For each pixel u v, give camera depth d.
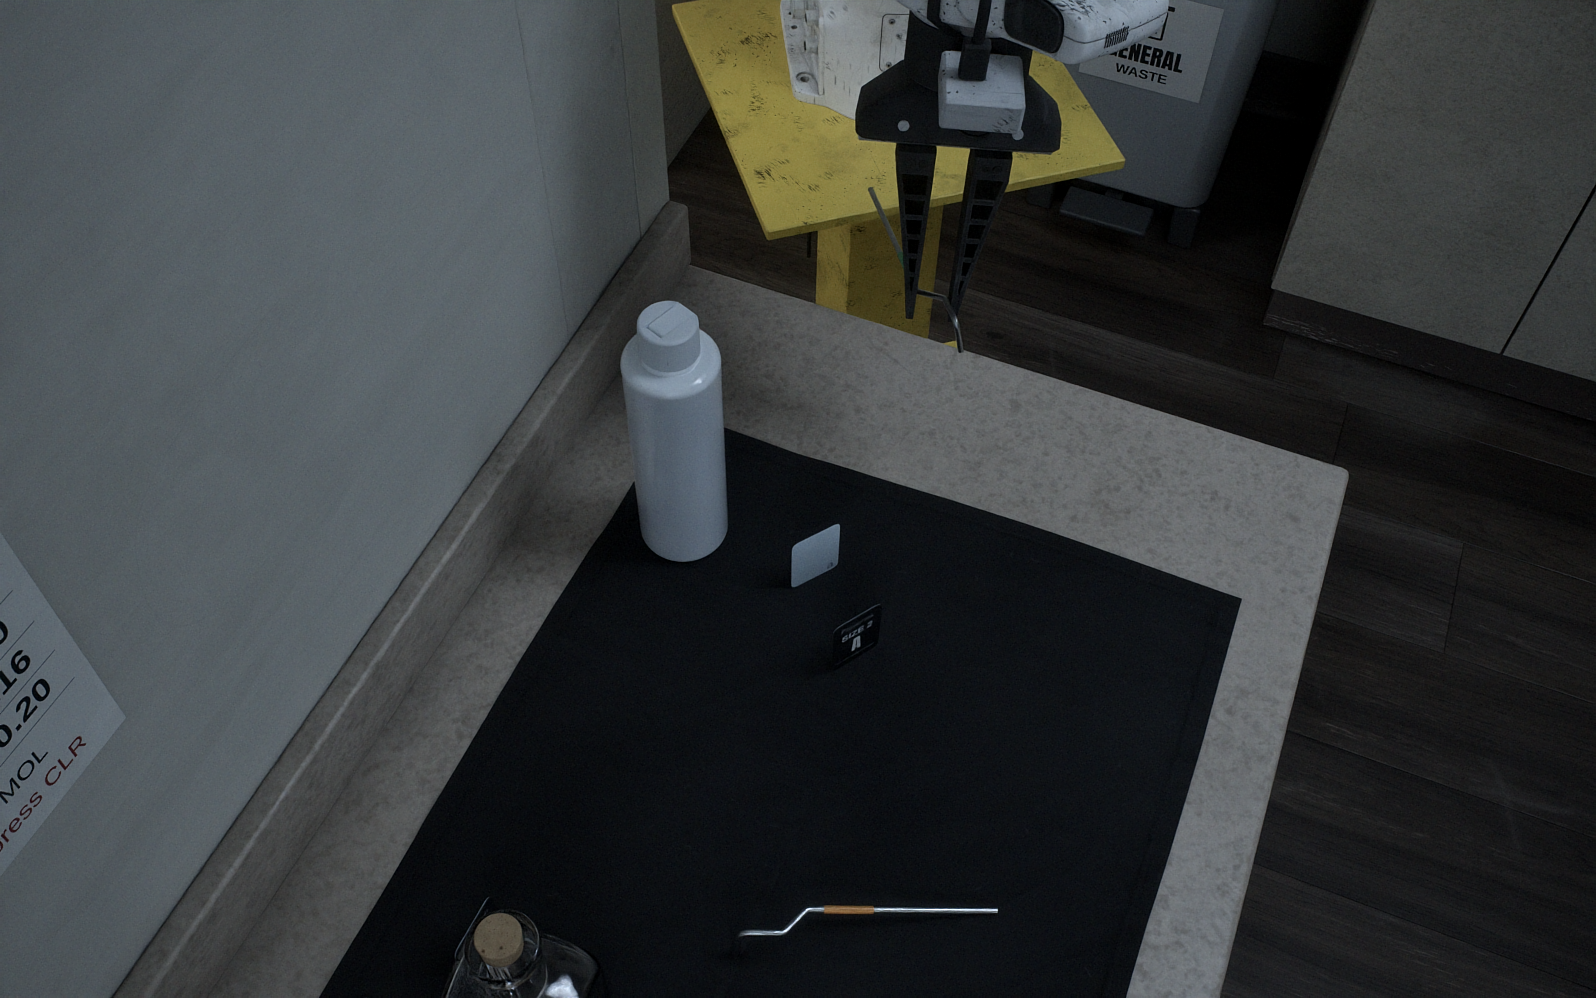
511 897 0.720
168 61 0.495
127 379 0.526
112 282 0.504
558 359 0.862
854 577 0.834
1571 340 1.905
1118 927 0.715
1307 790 1.710
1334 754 1.738
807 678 0.795
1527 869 1.657
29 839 0.554
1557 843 1.676
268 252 0.579
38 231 0.466
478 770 0.760
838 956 0.705
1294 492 0.876
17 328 0.471
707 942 0.708
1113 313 2.158
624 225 0.898
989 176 0.749
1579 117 1.682
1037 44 0.646
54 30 0.447
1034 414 0.909
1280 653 0.810
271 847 0.700
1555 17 1.609
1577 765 1.734
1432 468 1.995
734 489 0.870
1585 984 1.580
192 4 0.497
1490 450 2.015
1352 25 2.281
